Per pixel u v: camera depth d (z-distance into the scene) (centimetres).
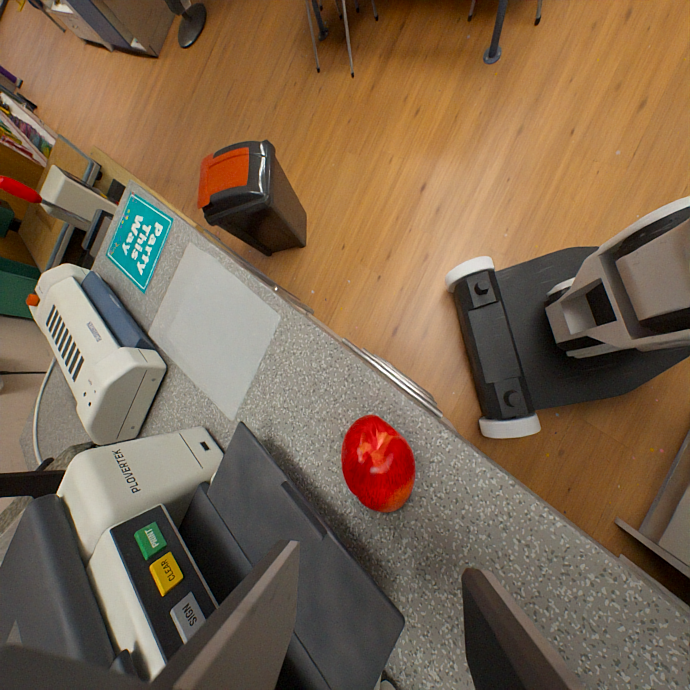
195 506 27.0
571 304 64.6
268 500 23.7
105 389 33.4
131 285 48.3
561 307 66.0
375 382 27.5
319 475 28.4
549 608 19.6
